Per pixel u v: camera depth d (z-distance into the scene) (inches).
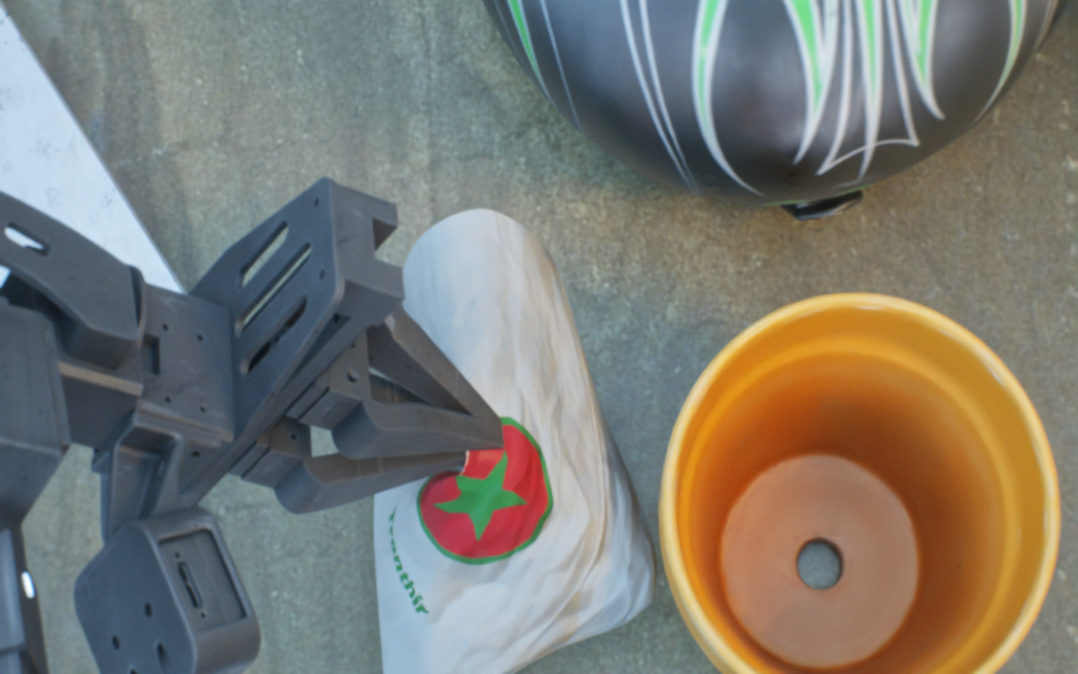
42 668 24.96
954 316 39.57
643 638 38.46
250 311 29.80
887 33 32.34
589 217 39.93
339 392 29.80
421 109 40.33
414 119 40.29
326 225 28.47
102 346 27.93
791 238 39.85
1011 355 39.43
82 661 38.39
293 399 29.91
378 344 31.23
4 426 24.88
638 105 33.80
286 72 40.47
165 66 40.50
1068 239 39.84
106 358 28.08
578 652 38.41
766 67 32.53
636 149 35.01
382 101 40.36
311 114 40.31
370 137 40.23
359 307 28.53
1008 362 39.40
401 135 40.24
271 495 38.95
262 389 28.88
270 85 40.42
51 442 25.13
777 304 39.62
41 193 39.44
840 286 39.68
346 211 28.61
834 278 39.71
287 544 38.79
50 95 39.80
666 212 39.95
